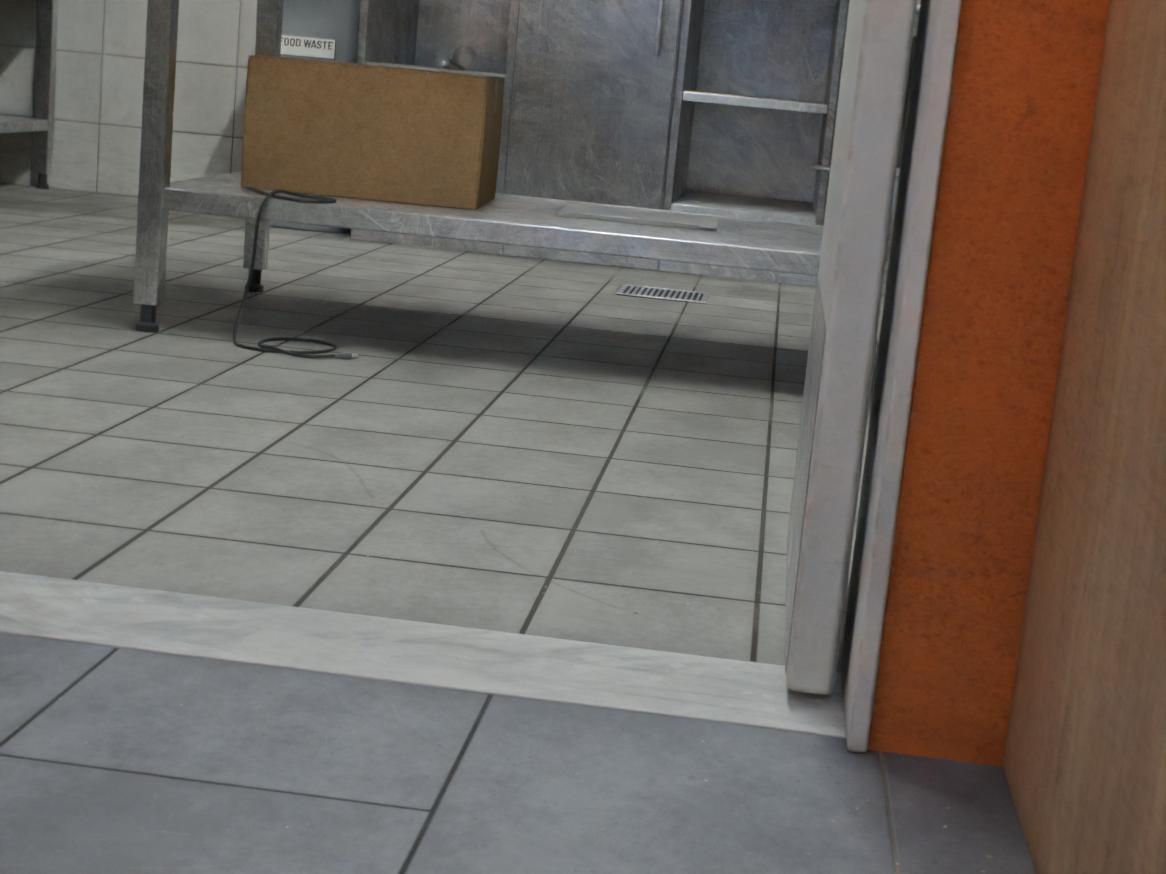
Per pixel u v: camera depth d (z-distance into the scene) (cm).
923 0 147.9
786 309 419.6
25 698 135.9
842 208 142.4
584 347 333.7
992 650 139.1
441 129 312.7
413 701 142.8
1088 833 105.6
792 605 150.3
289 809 120.5
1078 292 129.6
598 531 201.0
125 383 259.9
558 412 268.3
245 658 148.5
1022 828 128.3
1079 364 125.9
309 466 219.2
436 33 531.1
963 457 136.8
